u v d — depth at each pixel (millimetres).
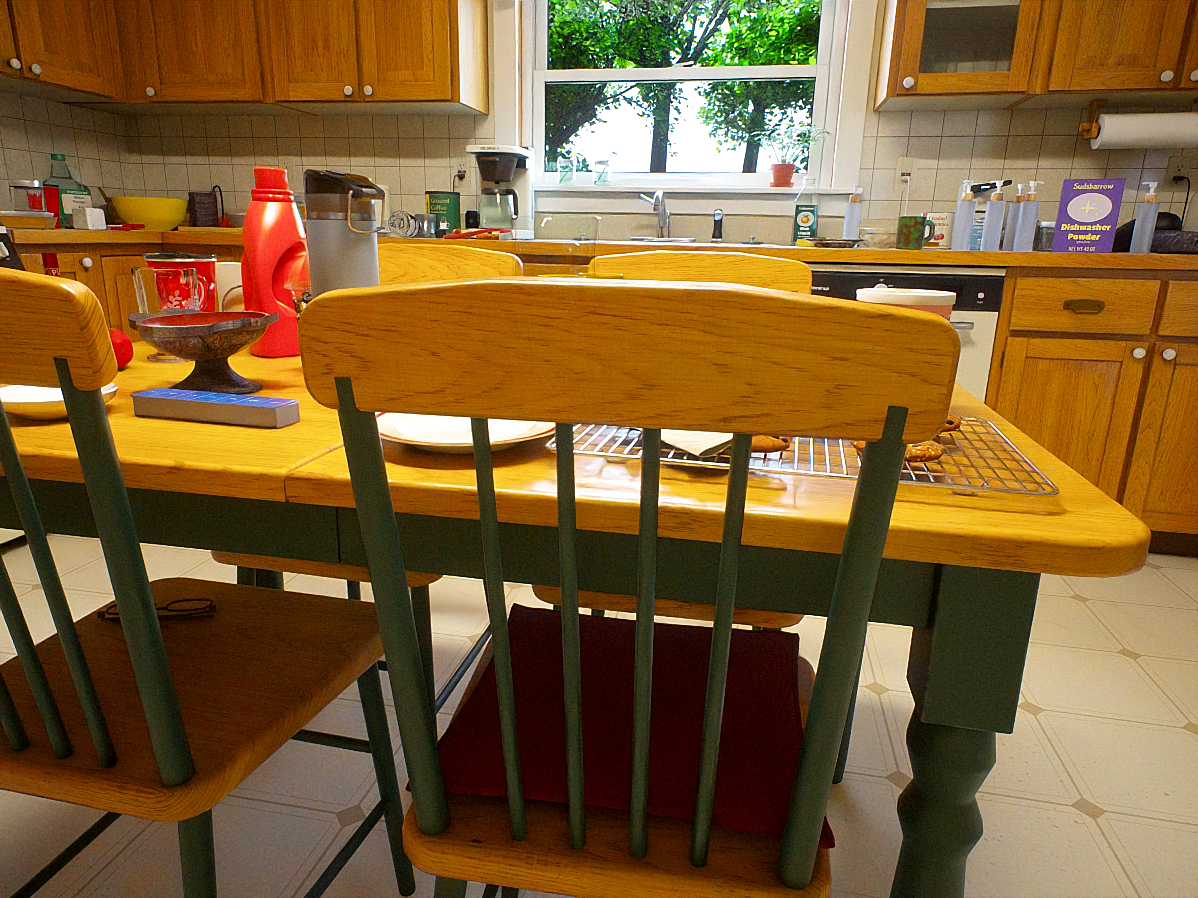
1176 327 2258
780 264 1385
